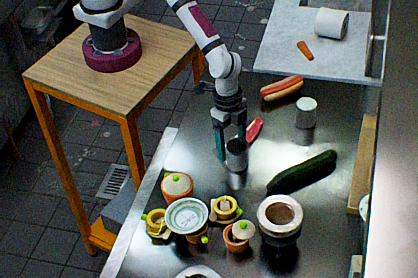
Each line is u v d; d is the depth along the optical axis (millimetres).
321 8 1780
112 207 2255
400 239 580
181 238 1334
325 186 1410
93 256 2397
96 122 2965
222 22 3494
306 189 1408
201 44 1279
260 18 3495
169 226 1286
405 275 552
